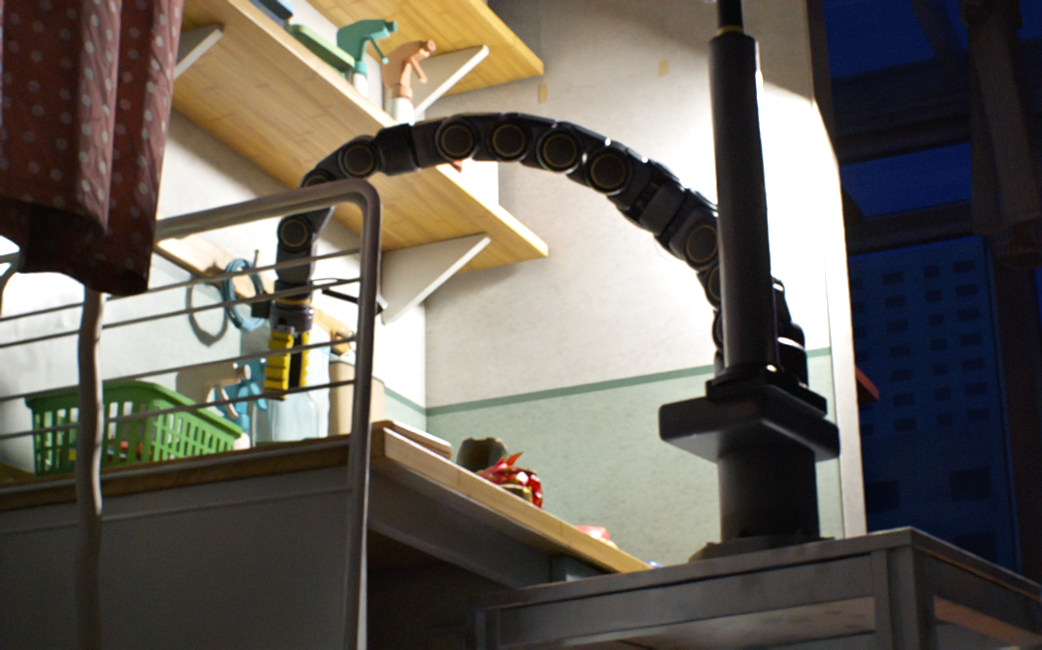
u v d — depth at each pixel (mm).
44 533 1815
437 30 2847
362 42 2664
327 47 2477
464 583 2079
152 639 1725
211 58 2255
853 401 2712
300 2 2740
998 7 3920
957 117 5431
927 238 5392
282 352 1748
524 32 3041
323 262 2686
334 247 2723
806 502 1864
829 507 2590
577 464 2773
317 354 2526
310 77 2308
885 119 5428
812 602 1627
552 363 2841
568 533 2030
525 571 1986
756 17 2867
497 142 2043
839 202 2825
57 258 1590
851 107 5331
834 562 1625
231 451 1742
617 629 1732
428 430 2897
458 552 1846
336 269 2718
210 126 2433
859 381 2837
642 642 2010
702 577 1695
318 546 1679
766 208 1881
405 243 2825
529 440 2819
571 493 2763
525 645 1794
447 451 1838
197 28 2182
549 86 2989
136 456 1918
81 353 1719
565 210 2910
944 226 5355
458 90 3039
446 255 2806
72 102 1479
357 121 2427
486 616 1816
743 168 1882
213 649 1694
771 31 2849
